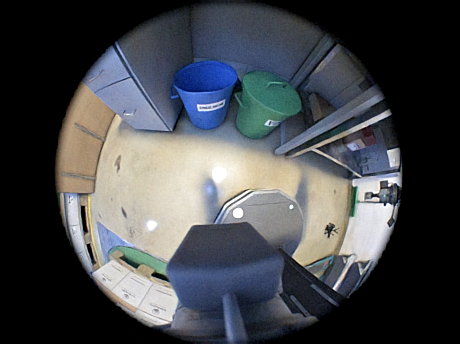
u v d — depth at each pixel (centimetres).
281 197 52.1
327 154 56.2
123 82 19.8
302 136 49.8
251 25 22.8
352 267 38.2
